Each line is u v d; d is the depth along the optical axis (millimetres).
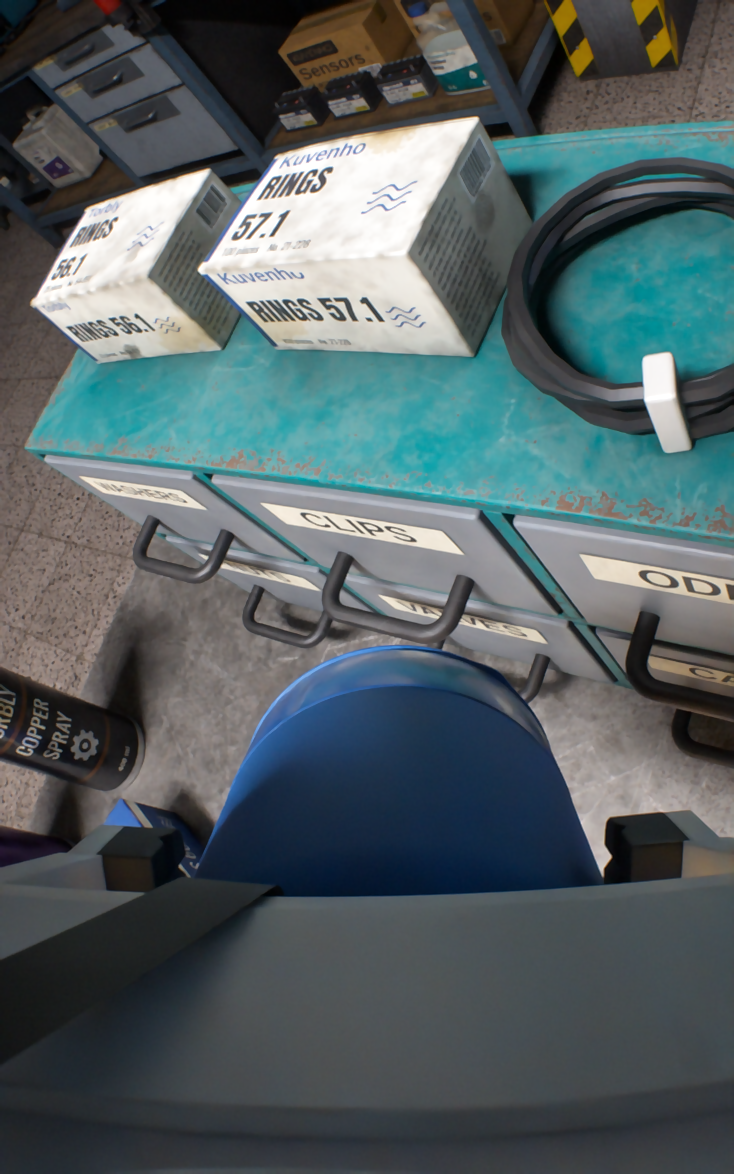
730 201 256
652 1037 52
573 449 263
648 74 1912
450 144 269
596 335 277
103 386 432
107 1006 58
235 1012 58
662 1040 51
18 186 3613
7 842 550
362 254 265
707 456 237
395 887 106
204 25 2086
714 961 62
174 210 355
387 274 270
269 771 157
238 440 349
